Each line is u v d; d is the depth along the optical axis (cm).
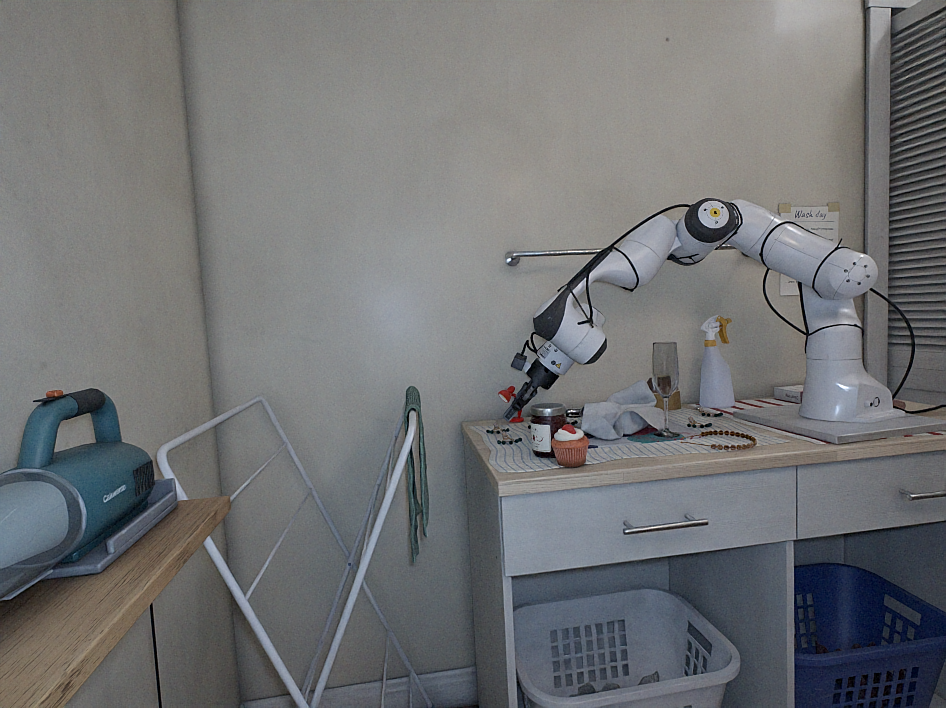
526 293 152.7
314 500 147.6
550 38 148.6
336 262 144.0
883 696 128.7
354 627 151.9
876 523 112.1
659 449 112.3
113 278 95.0
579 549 102.1
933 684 130.3
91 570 52.7
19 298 70.8
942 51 150.7
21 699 35.2
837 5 161.2
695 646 139.4
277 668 86.8
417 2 142.5
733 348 163.9
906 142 163.6
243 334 141.6
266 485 145.3
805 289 128.8
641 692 114.1
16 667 38.7
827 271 116.2
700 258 130.6
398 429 142.6
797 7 159.2
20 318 70.7
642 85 153.6
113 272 95.1
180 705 110.7
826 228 165.6
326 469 147.5
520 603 156.2
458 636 156.8
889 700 129.1
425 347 149.3
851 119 164.6
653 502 103.8
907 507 113.0
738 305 163.2
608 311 156.8
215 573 135.2
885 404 124.2
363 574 89.3
